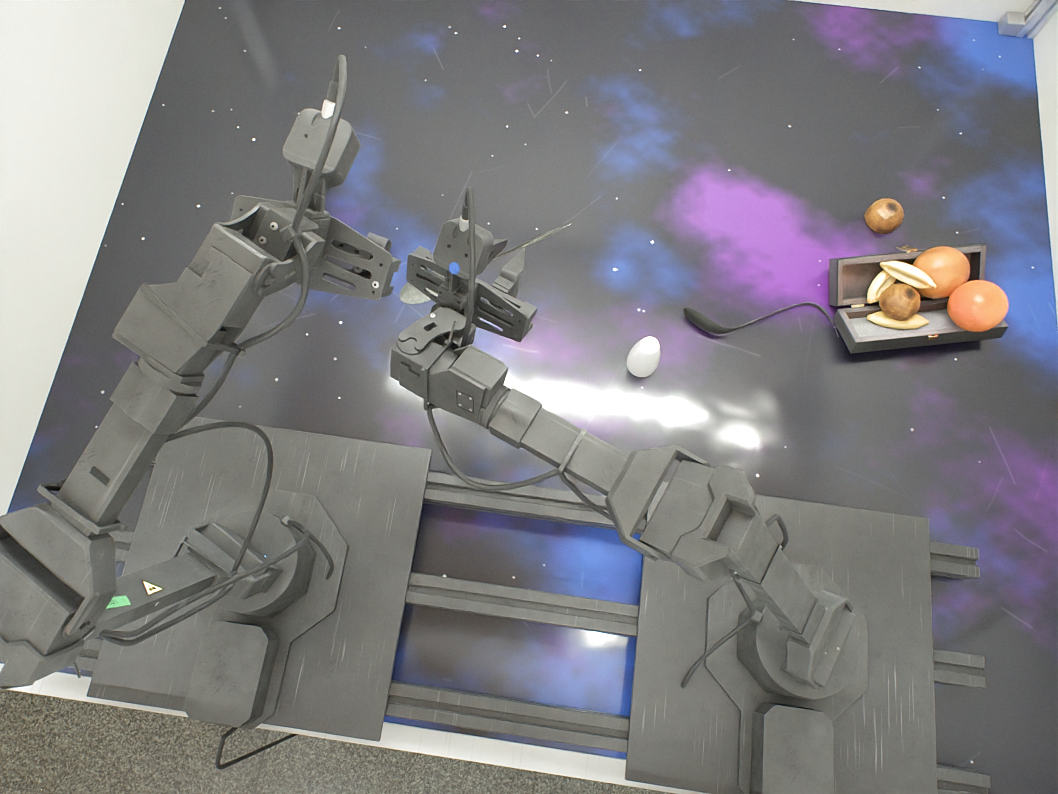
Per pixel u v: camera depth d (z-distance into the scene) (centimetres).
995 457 109.0
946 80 129.3
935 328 112.2
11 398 104.5
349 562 99.9
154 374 53.4
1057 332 115.0
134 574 73.3
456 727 98.0
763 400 111.7
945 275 107.6
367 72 130.1
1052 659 100.5
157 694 95.0
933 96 128.3
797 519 101.6
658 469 68.9
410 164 124.4
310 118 58.9
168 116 127.3
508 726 94.3
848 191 122.6
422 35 132.5
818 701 93.8
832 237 120.1
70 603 56.1
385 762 164.1
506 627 101.8
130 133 123.8
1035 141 125.5
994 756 96.9
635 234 120.3
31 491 107.6
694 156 124.8
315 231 59.7
